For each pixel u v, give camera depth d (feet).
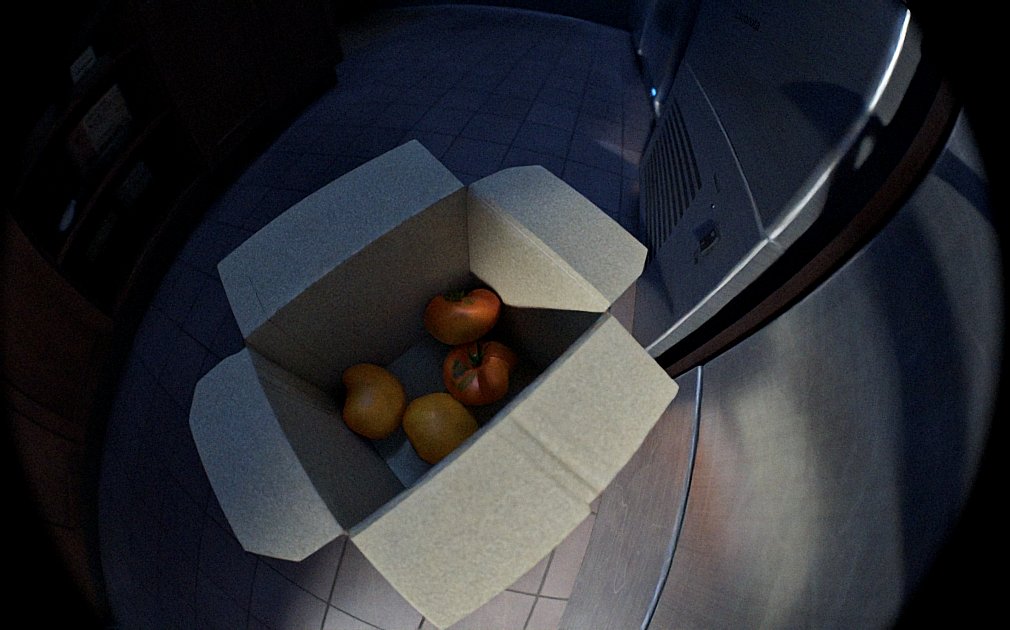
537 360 1.564
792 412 0.426
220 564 0.947
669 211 1.367
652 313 1.328
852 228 0.368
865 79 0.166
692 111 1.178
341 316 1.075
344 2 4.950
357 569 1.127
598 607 0.783
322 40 2.463
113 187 1.496
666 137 1.572
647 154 1.978
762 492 0.420
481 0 5.567
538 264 1.016
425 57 3.601
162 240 1.715
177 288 1.771
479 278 1.508
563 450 0.700
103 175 0.859
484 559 0.576
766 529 0.356
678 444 0.842
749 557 0.356
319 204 0.946
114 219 1.524
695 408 0.824
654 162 1.763
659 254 1.408
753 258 0.669
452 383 1.375
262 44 1.741
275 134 2.709
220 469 0.571
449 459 0.679
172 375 1.450
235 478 0.572
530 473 0.672
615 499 1.123
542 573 1.182
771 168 0.577
